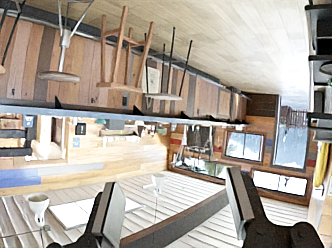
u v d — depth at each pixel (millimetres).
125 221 3902
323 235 1607
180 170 8033
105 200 110
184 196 5630
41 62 1821
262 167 6044
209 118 4519
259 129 6180
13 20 1528
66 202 4308
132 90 2026
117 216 114
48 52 1864
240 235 93
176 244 3369
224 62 3326
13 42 1569
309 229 70
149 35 2043
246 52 2681
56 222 3341
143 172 7379
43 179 4590
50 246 86
